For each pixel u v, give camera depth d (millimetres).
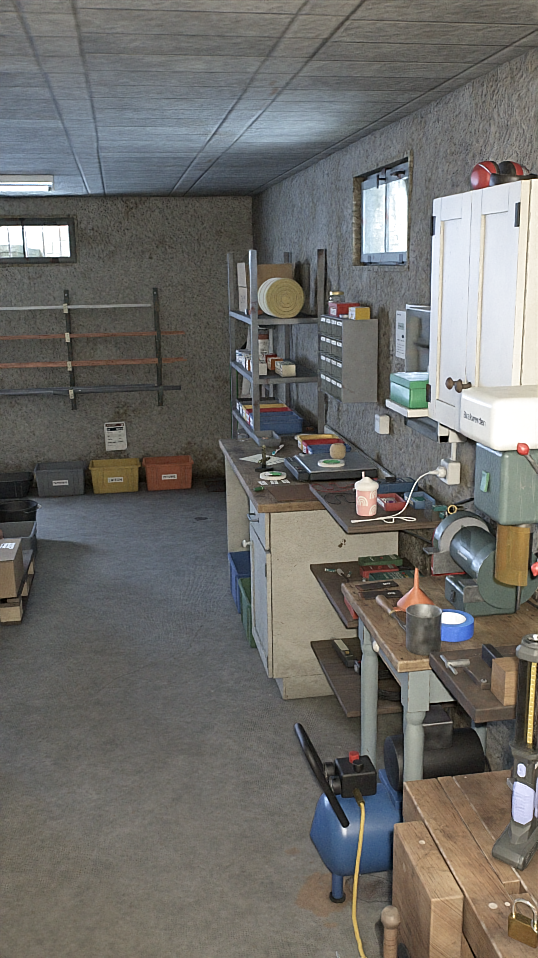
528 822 1315
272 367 5123
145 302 7025
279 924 2395
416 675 2112
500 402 1581
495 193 1969
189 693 3699
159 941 2343
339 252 4356
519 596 1768
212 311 7134
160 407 7235
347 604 3018
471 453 2826
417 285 3253
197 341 7171
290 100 2925
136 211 6866
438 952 1264
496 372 2034
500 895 1247
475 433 1668
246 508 4810
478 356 2129
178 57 2295
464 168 2760
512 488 1638
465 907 1254
